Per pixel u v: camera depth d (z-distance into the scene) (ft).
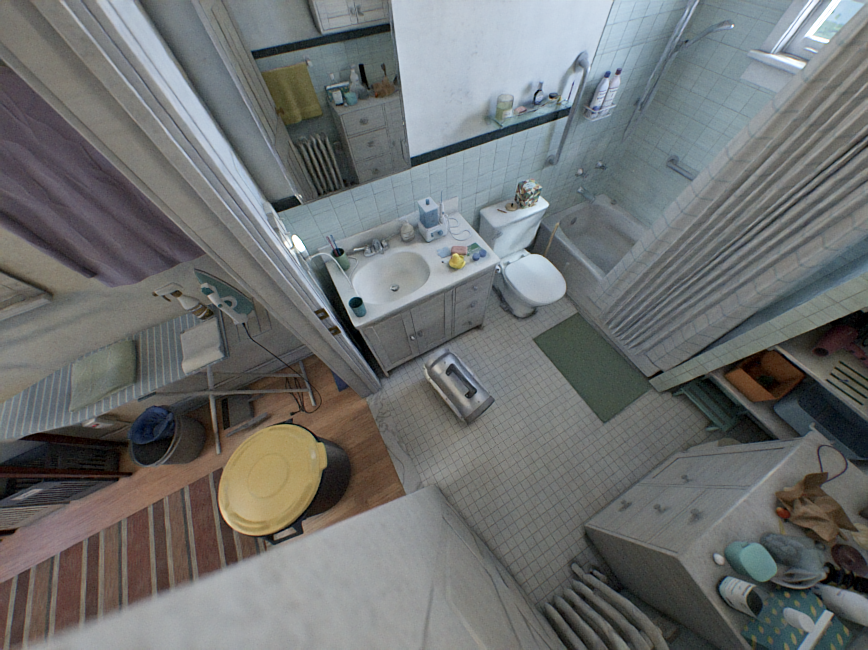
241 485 4.085
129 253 3.311
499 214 5.952
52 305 3.574
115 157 1.647
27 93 2.189
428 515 2.136
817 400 4.930
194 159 1.823
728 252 4.098
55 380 3.865
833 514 2.923
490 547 5.179
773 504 3.129
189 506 5.553
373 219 4.989
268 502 3.975
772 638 2.423
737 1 4.511
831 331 4.121
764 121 3.278
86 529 5.393
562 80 4.702
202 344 4.090
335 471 4.916
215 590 0.335
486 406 5.407
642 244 5.341
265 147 3.419
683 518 3.552
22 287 3.243
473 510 5.469
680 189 6.413
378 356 5.771
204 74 2.719
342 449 5.837
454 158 4.835
